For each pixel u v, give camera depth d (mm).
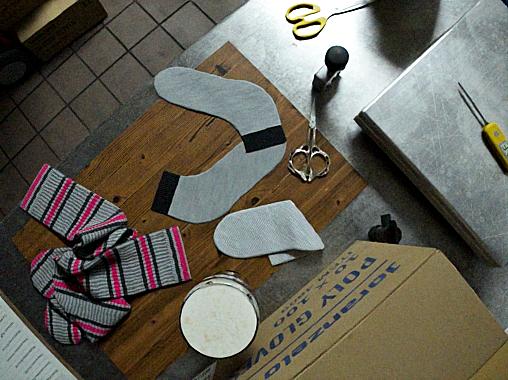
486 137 540
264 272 592
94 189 604
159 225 599
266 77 623
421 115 549
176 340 582
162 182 602
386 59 626
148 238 587
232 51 624
